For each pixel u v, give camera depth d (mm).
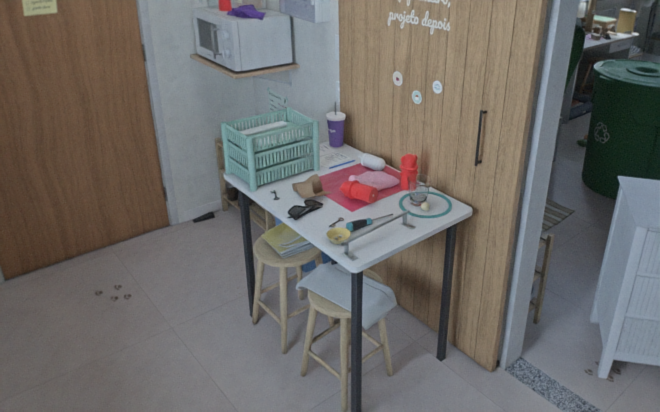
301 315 2667
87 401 2121
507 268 2159
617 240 2367
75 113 2767
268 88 3290
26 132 2626
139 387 2216
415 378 2339
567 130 5092
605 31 5398
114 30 2772
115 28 2772
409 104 2307
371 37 2376
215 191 3482
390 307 2083
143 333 2505
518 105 1898
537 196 2093
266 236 2393
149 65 2942
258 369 2348
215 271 2955
